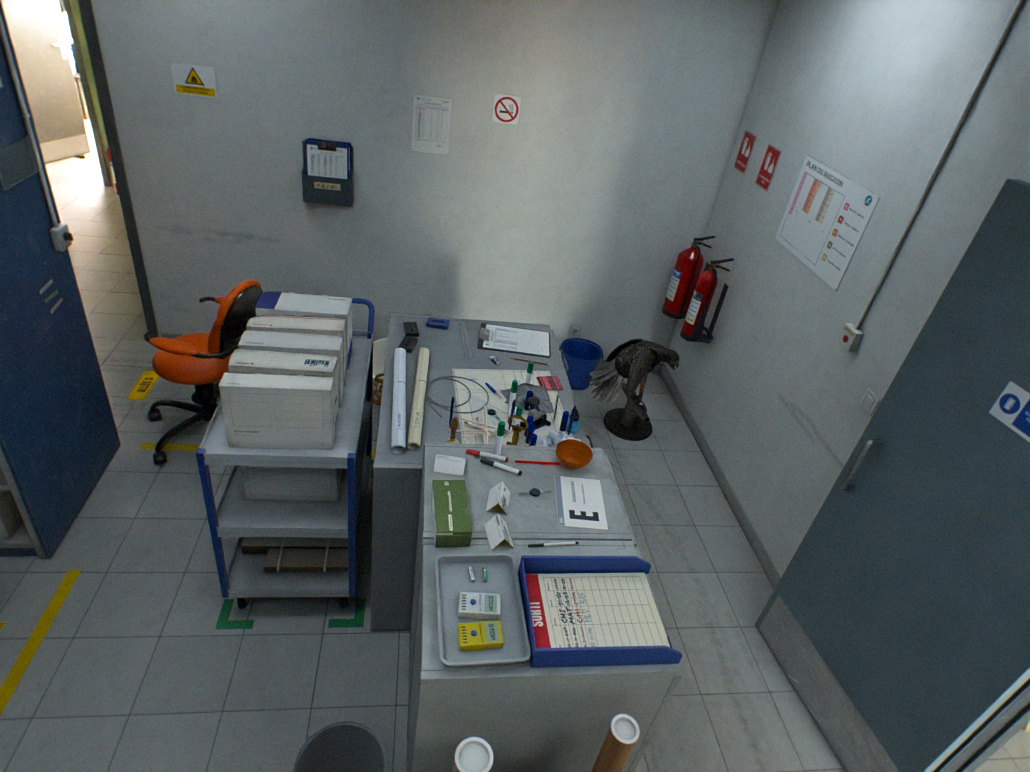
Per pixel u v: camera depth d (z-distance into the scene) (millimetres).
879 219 2509
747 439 3391
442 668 1420
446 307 4116
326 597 2690
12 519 2598
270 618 2574
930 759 2035
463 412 2397
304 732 2232
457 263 3951
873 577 2231
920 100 2334
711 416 3805
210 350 2969
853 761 2340
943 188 2210
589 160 3680
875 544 2219
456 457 1945
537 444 2273
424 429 2289
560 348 4212
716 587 3033
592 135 3602
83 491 2882
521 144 3586
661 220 3942
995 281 1795
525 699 1488
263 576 2534
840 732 2397
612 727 1450
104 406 3039
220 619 2538
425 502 1830
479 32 3246
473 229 3838
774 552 3093
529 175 3690
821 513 2462
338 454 2176
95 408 2953
